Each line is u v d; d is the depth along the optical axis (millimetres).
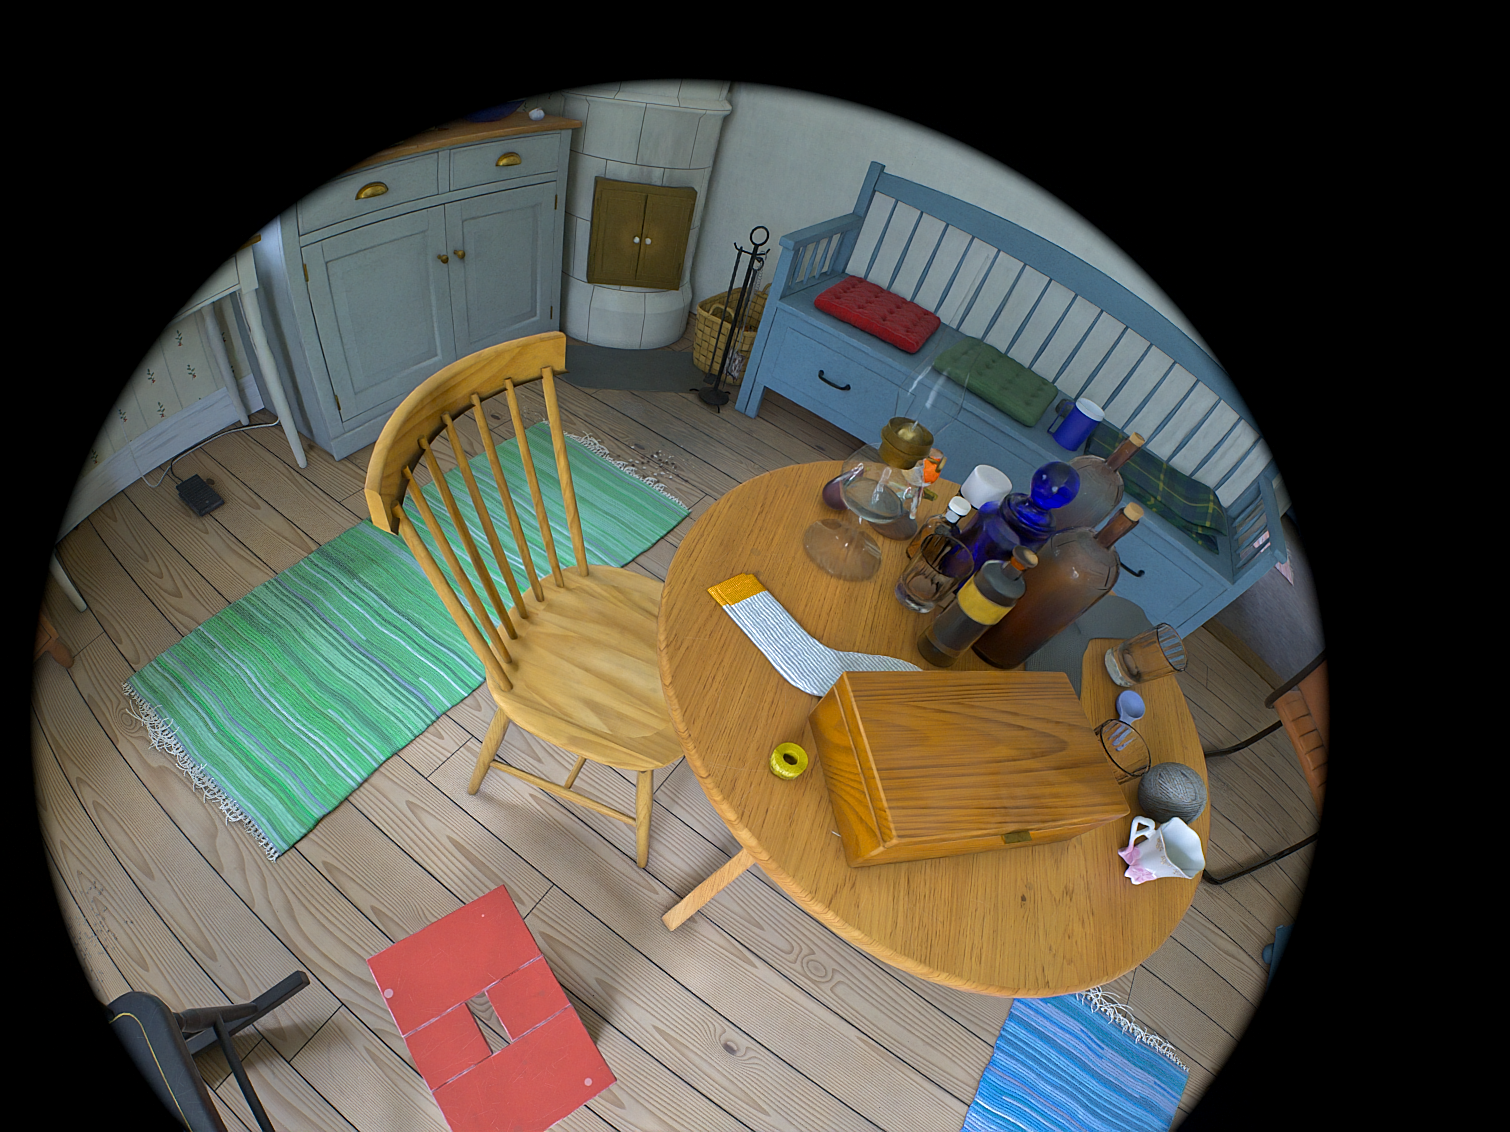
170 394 1434
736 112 1804
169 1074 550
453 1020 804
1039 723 545
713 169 2042
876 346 1736
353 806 1177
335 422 1581
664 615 639
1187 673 1965
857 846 510
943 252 1838
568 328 2241
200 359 1448
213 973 959
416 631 1412
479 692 1367
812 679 622
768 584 693
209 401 1562
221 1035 752
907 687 534
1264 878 1556
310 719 1244
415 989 814
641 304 2138
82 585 1288
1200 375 1542
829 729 557
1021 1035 1184
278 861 1088
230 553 1428
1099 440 1684
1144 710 689
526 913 1140
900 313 1793
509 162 1393
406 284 1466
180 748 1139
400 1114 920
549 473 1794
